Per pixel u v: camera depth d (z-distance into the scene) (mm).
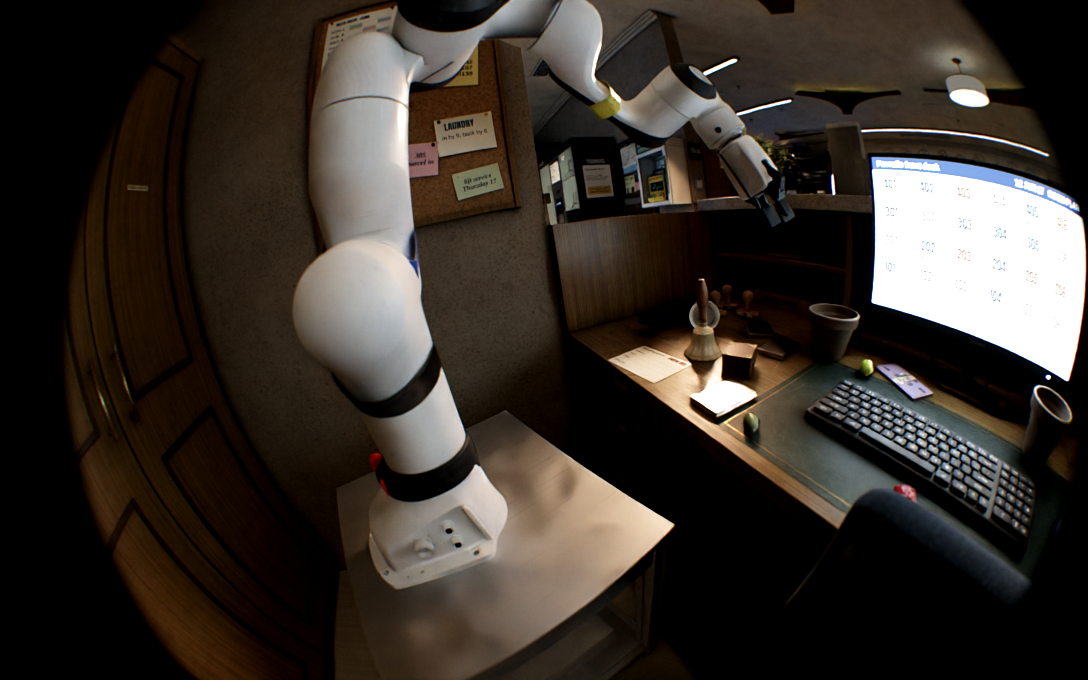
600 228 838
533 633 235
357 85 175
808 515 250
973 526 99
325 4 317
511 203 747
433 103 594
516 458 524
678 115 421
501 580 302
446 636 224
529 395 945
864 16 737
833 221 707
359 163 205
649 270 934
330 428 727
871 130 3304
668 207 2470
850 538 129
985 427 188
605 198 2965
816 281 832
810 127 4212
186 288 392
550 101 3538
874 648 65
